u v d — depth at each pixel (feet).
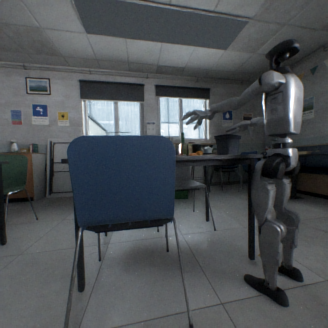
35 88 9.524
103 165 1.759
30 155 8.481
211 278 2.828
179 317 2.148
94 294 2.551
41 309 2.316
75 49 8.336
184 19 6.634
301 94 2.378
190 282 2.747
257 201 2.473
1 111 9.251
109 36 7.447
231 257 3.402
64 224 5.396
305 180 8.413
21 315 2.233
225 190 10.214
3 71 9.198
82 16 6.378
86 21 6.612
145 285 2.706
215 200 7.914
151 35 7.450
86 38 7.604
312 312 2.171
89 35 7.427
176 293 2.531
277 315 2.142
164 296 2.481
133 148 1.778
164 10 6.208
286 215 2.743
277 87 2.295
